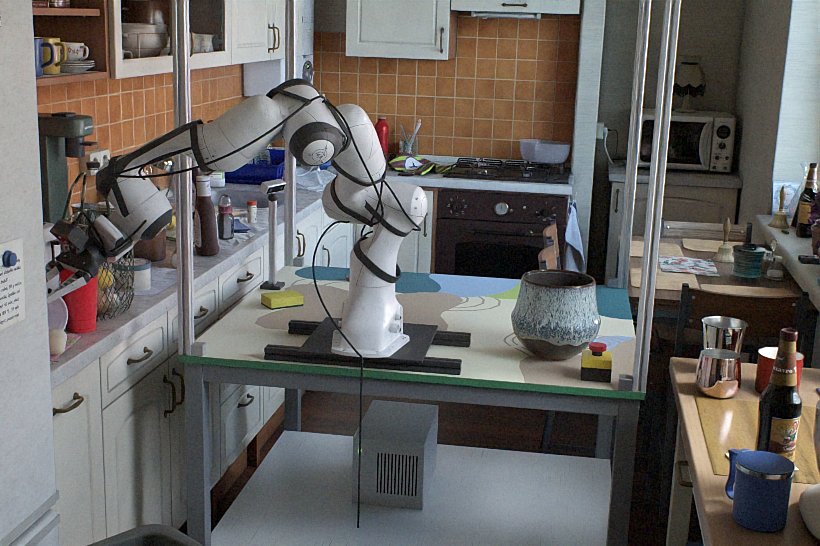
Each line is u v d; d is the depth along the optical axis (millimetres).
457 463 3334
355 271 2517
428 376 2452
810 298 3240
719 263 3875
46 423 2009
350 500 3057
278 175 4610
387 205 2448
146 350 2688
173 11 2346
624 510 2465
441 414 4384
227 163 2203
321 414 4341
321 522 2920
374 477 3012
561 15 5225
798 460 1910
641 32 3115
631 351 2675
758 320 3230
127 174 2236
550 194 4875
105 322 2535
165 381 2838
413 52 5087
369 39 5109
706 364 2203
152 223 2254
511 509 3034
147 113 4011
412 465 2985
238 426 3510
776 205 4358
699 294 3253
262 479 3175
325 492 3103
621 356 2632
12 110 1813
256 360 2512
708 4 5556
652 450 3567
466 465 3321
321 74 5492
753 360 4020
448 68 5376
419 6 5034
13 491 1906
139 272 2797
